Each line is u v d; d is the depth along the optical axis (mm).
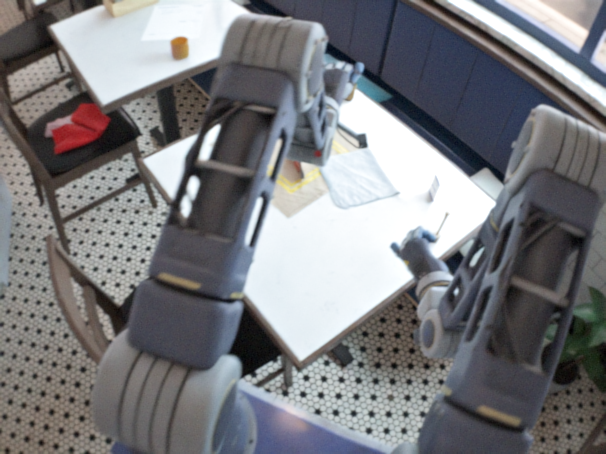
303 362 909
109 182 2114
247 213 411
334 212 1138
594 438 1318
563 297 367
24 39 2085
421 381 1649
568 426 1542
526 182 404
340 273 1037
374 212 1147
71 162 1579
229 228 423
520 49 1349
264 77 442
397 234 1111
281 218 1117
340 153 1259
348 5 1845
